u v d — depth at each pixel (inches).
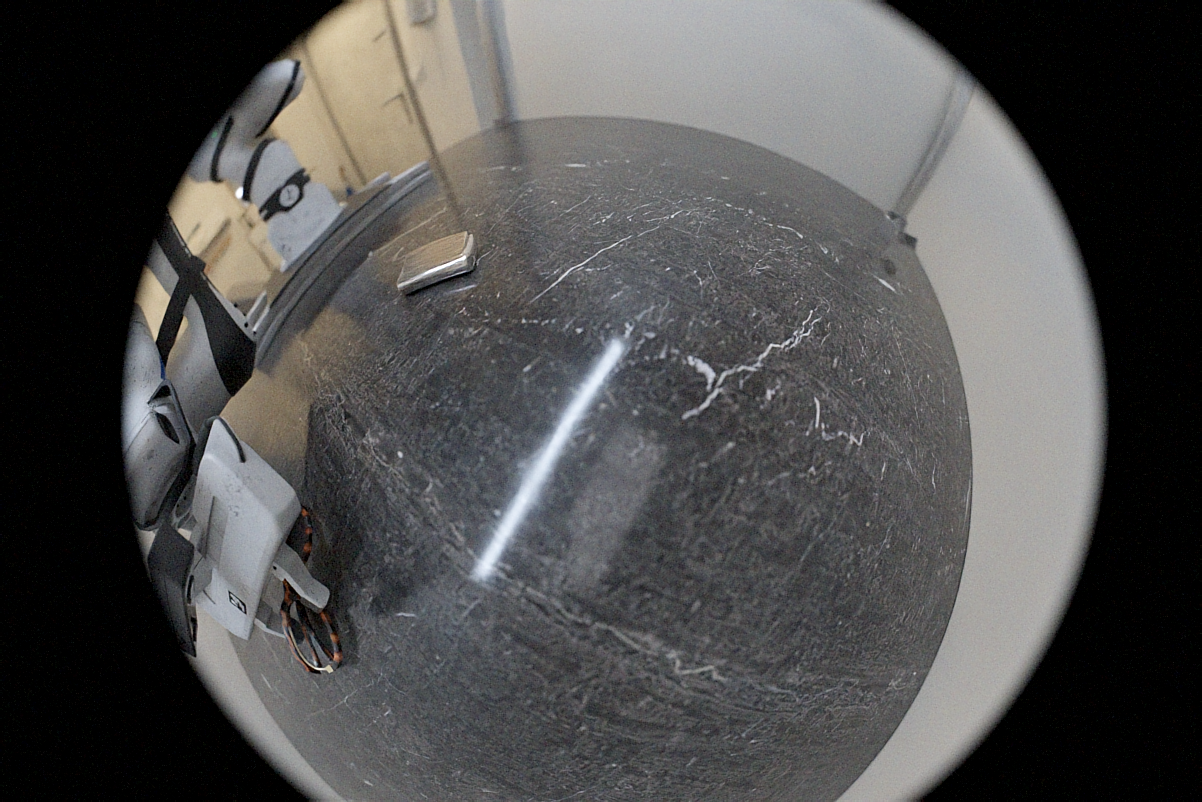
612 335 6.60
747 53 7.15
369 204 10.32
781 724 2.90
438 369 6.39
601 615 4.37
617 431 5.72
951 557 3.74
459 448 5.61
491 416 5.88
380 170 34.54
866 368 6.29
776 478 5.26
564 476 5.39
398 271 8.31
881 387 6.06
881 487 4.99
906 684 2.30
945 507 4.45
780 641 3.91
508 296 7.23
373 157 30.29
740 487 5.23
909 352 6.63
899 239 8.96
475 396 6.07
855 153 10.36
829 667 3.40
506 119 19.98
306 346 7.30
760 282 7.41
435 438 5.69
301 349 7.28
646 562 4.76
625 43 9.48
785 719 2.95
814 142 12.01
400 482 5.29
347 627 3.65
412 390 6.18
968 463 4.84
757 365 6.27
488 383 6.18
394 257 8.82
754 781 2.01
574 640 4.17
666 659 3.97
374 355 6.71
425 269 7.11
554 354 6.43
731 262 7.73
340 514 4.88
